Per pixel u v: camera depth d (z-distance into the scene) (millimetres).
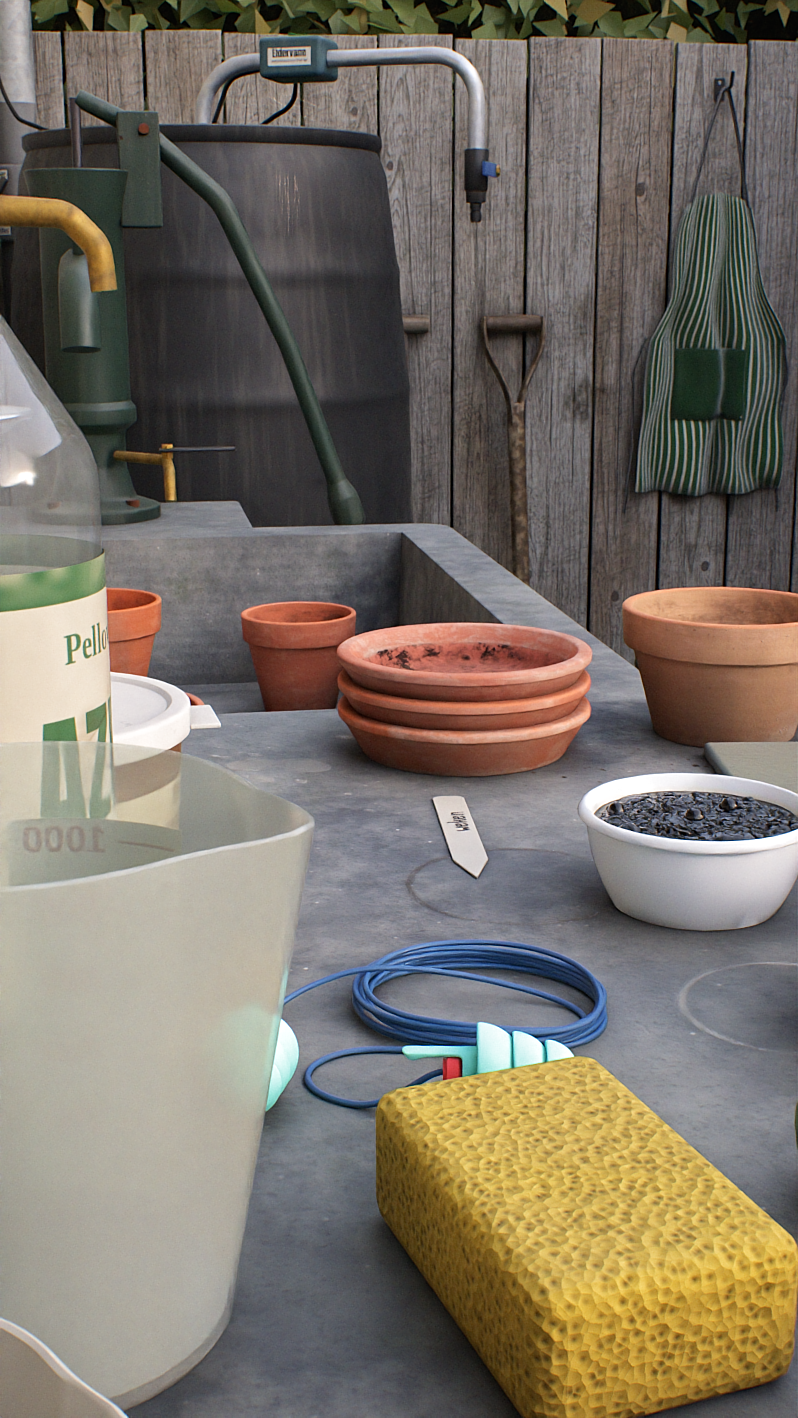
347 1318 433
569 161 3471
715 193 3533
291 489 2238
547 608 1454
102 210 1894
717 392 3566
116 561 1852
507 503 3627
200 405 2182
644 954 663
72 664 495
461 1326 420
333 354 2241
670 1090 553
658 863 673
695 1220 402
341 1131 527
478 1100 461
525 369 3566
